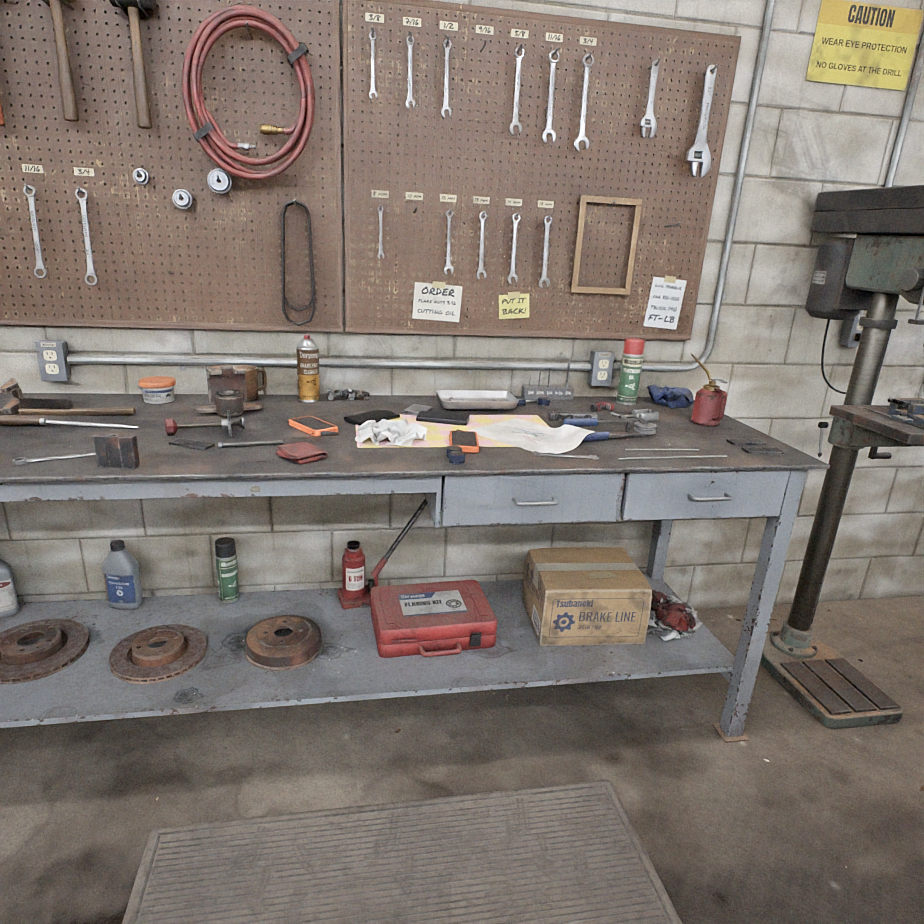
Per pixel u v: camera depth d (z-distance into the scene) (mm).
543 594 1986
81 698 1707
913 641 2543
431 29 1800
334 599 2218
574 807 1716
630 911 1457
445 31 1808
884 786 1843
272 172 1774
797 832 1683
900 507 2693
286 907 1428
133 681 1769
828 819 1727
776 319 2308
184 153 1798
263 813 1658
